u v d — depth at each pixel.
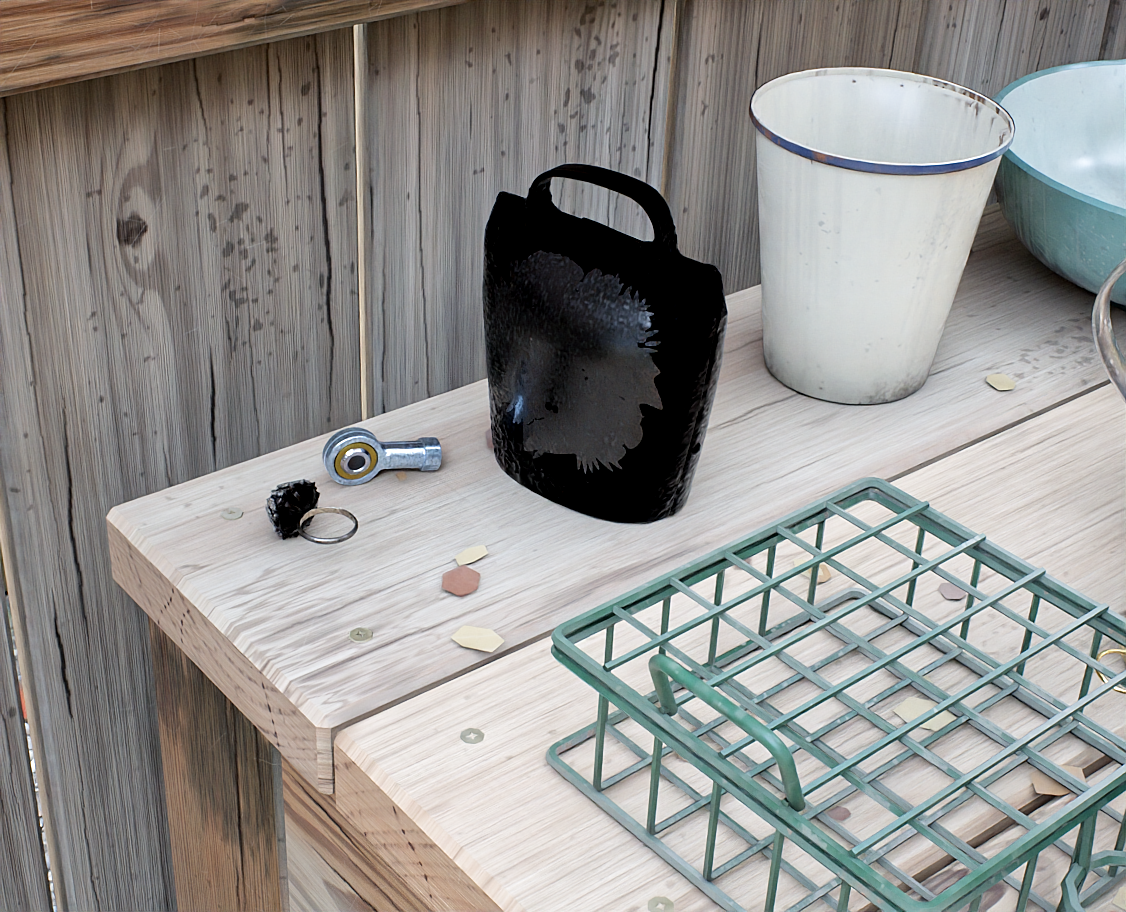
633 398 0.584
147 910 0.769
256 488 0.621
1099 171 0.830
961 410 0.687
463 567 0.584
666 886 0.471
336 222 0.668
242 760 0.604
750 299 0.758
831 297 0.658
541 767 0.507
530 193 0.594
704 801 0.491
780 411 0.680
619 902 0.465
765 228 0.670
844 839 0.488
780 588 0.507
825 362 0.676
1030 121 0.808
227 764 0.616
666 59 0.737
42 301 0.605
